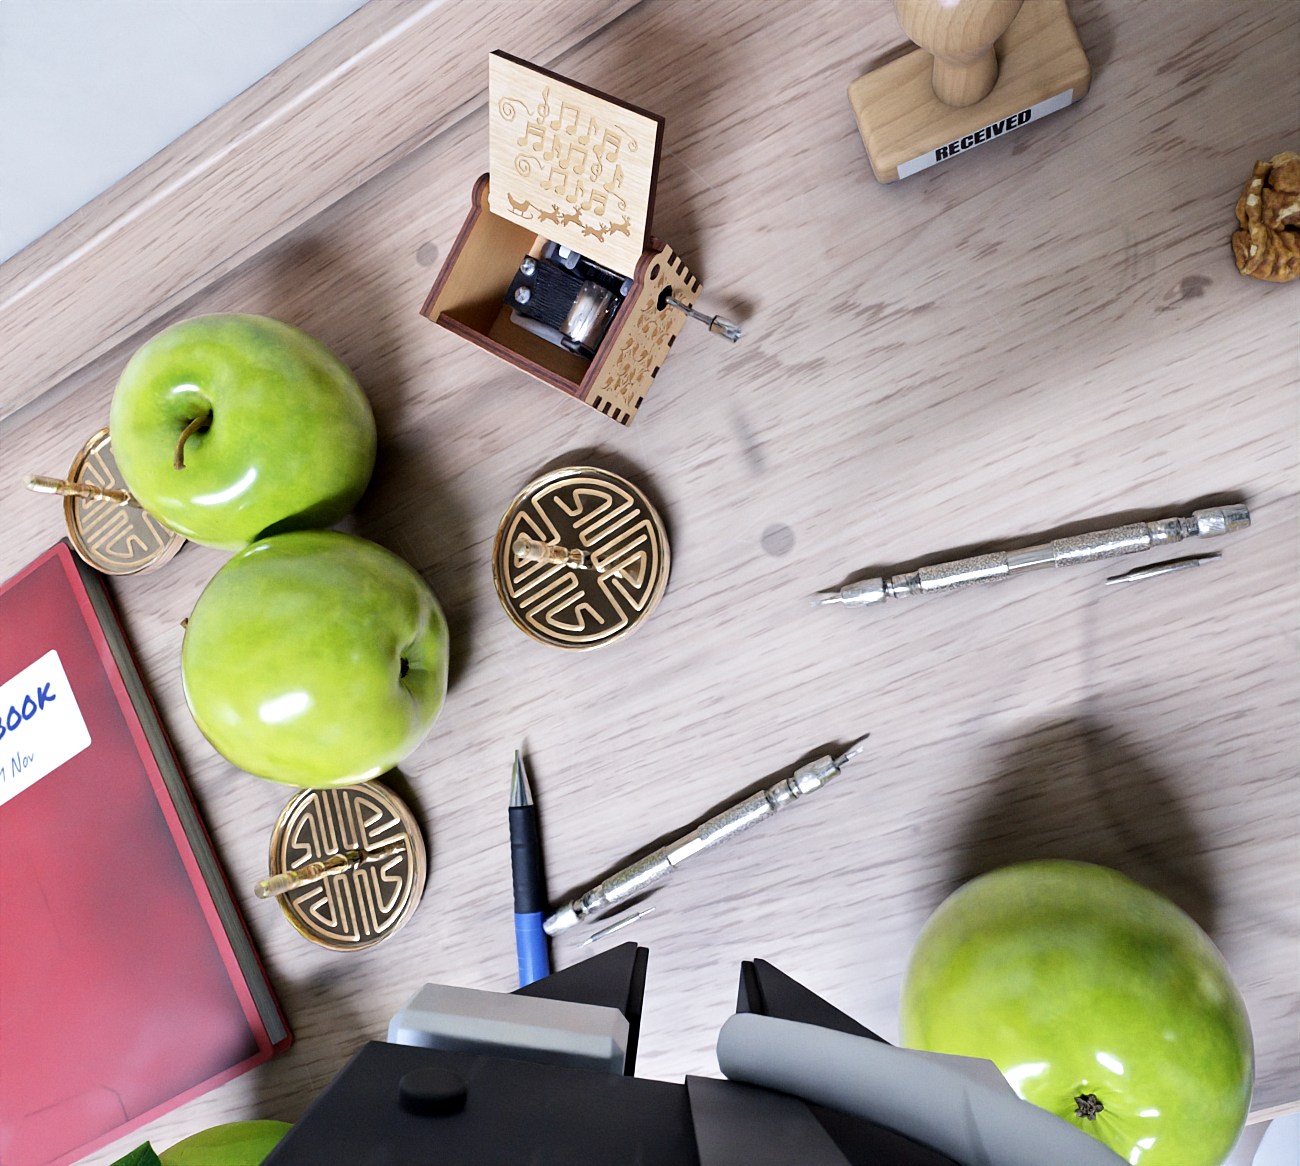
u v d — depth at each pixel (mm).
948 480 299
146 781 372
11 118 313
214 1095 371
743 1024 102
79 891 381
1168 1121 210
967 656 295
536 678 338
